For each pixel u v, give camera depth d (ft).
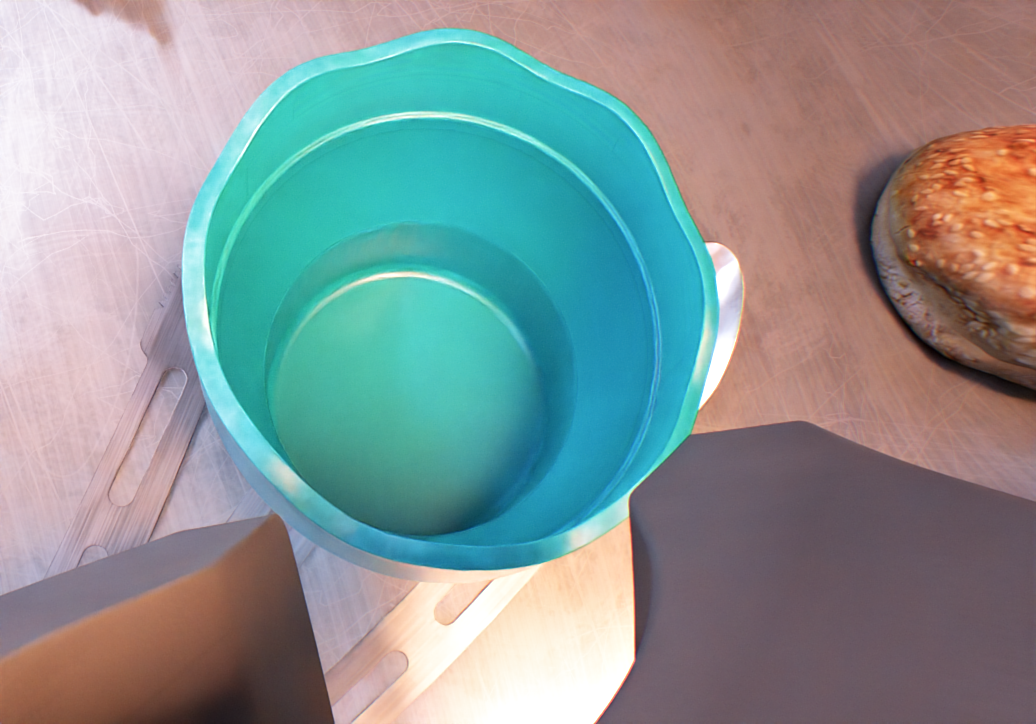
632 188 0.547
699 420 0.697
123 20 0.931
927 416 0.644
